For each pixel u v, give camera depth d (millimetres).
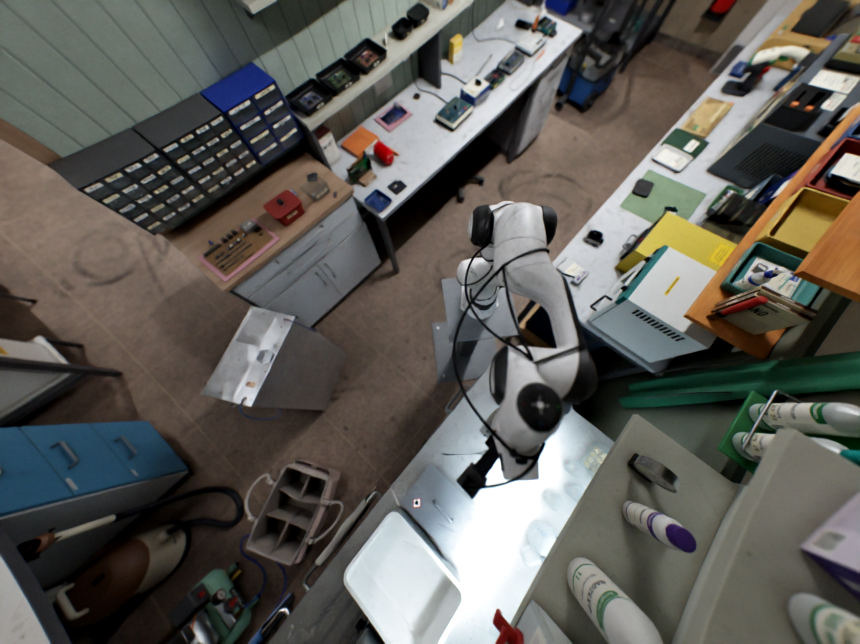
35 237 2543
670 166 1766
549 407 414
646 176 1771
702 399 1021
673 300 1172
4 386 1829
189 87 1270
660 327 1177
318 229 1622
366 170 1760
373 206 1692
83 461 1500
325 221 1624
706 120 1863
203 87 1297
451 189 2718
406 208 2651
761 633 432
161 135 1211
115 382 2152
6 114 1056
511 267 550
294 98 1520
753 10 2852
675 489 683
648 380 1412
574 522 739
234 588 1678
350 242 1903
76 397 2124
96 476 1480
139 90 1189
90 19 1053
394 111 1951
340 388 2111
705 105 1907
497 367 499
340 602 1000
